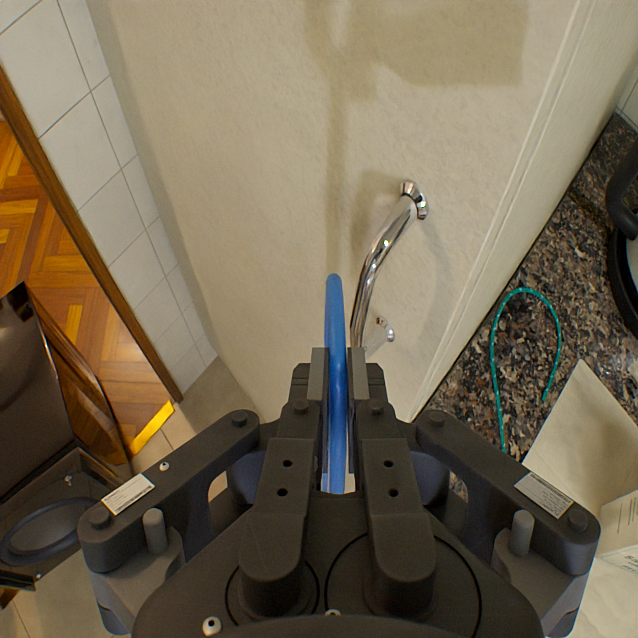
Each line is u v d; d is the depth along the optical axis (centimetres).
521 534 9.8
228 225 56.1
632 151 44.1
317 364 16.7
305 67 26.6
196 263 85.3
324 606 8.4
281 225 42.7
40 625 116.3
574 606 9.5
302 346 58.3
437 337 31.3
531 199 28.3
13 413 93.5
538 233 55.8
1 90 52.8
